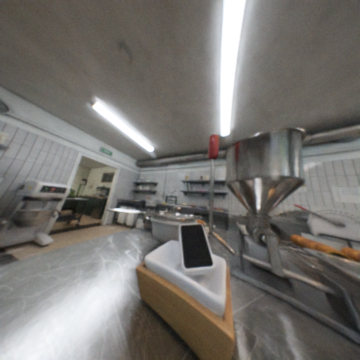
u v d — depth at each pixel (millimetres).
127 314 127
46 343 114
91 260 213
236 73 1342
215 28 1094
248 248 255
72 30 1277
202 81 1425
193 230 177
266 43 1166
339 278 210
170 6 1038
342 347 149
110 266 197
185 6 1029
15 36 1467
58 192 1992
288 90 1509
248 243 254
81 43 1335
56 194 1982
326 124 2022
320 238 1443
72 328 120
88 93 1827
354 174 1965
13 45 1547
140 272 140
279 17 1067
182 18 1070
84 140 2851
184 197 3203
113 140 3068
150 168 4234
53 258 223
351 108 1791
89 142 2938
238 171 268
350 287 200
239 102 1638
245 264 237
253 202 261
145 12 1079
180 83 1468
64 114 2398
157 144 2977
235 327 130
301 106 1707
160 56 1272
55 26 1293
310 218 1519
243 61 1258
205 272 144
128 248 263
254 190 247
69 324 123
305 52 1238
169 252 193
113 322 121
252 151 252
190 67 1317
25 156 2185
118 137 2882
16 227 2000
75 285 162
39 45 1464
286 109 1738
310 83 1462
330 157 2102
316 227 1461
